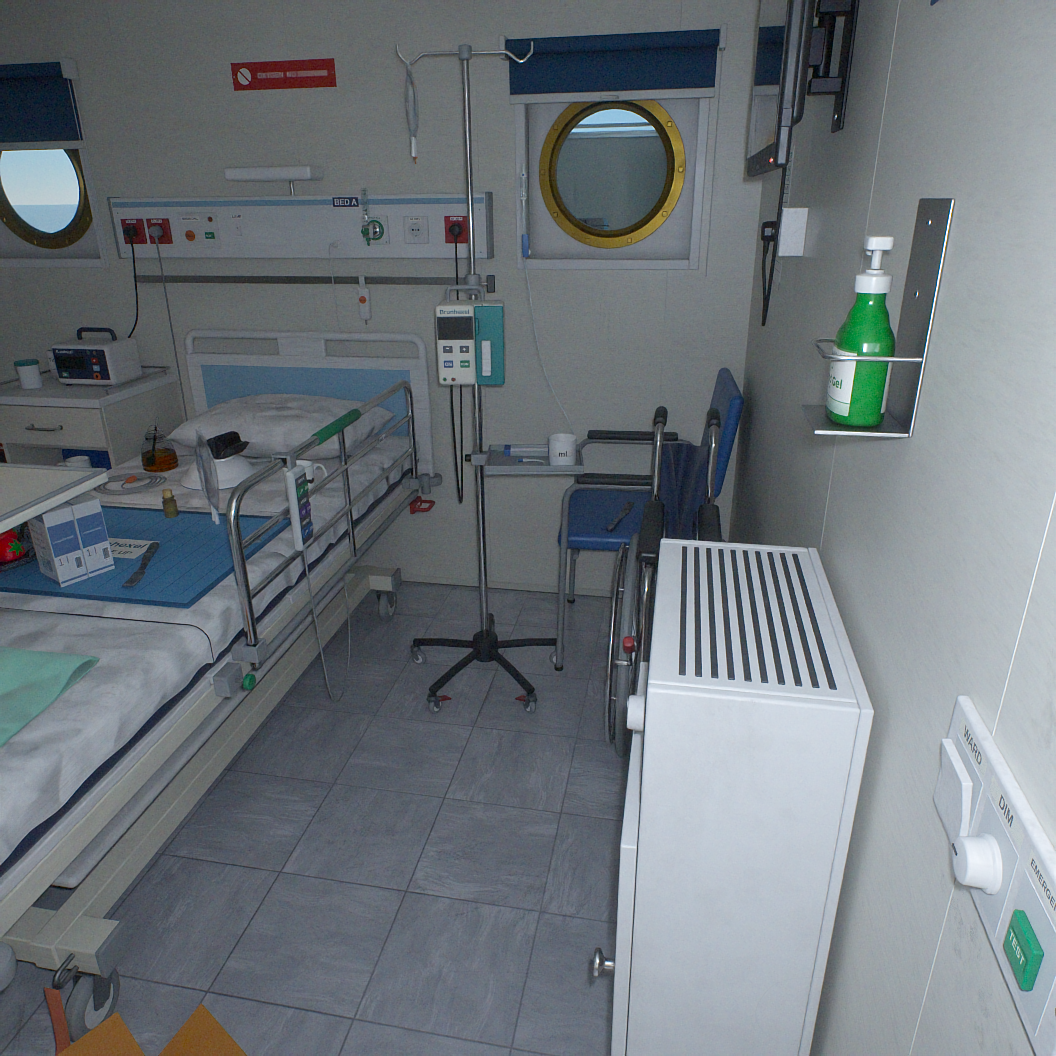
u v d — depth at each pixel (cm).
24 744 122.4
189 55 260.8
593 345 271.3
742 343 261.7
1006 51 55.6
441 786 208.6
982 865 46.3
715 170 244.0
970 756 51.6
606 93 239.0
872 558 83.2
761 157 116.9
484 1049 144.1
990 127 57.7
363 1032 147.3
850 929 82.5
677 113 247.6
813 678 78.7
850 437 97.3
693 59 232.1
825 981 92.2
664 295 260.7
